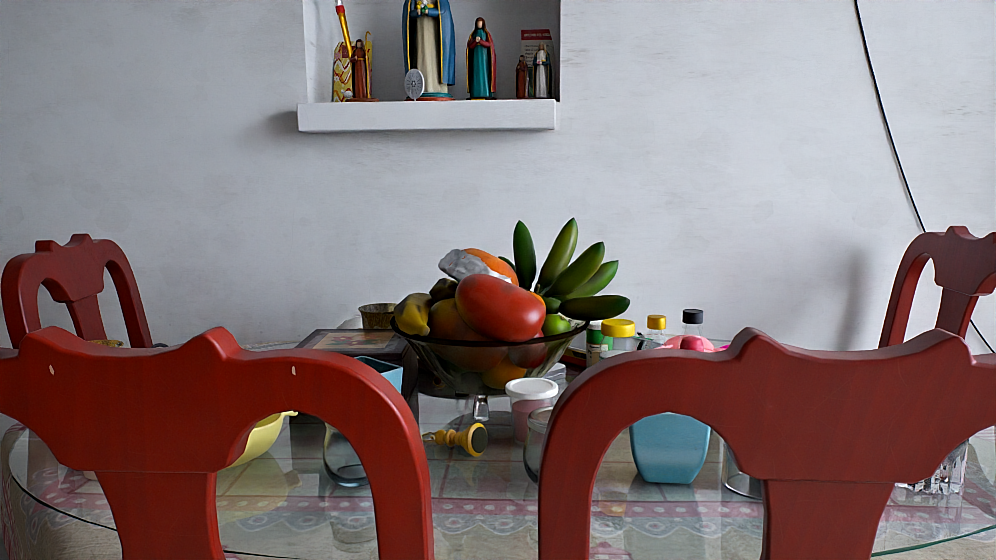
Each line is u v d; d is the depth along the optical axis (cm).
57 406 47.6
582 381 46.0
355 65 143.3
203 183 147.2
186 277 150.7
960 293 116.6
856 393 44.2
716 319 146.4
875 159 139.6
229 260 149.6
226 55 142.6
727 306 145.9
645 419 71.9
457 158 143.7
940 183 139.7
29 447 87.3
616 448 85.7
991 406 43.8
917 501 71.4
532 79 157.4
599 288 101.1
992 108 136.9
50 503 72.5
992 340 144.3
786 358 43.8
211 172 146.7
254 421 47.2
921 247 130.0
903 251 142.2
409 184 145.0
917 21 135.0
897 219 141.3
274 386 46.1
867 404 44.4
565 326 93.4
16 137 147.6
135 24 142.5
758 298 145.3
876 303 144.2
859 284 143.8
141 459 48.6
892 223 141.4
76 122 146.4
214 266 150.0
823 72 137.4
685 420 71.2
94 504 72.3
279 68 142.5
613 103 140.3
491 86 148.0
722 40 137.3
